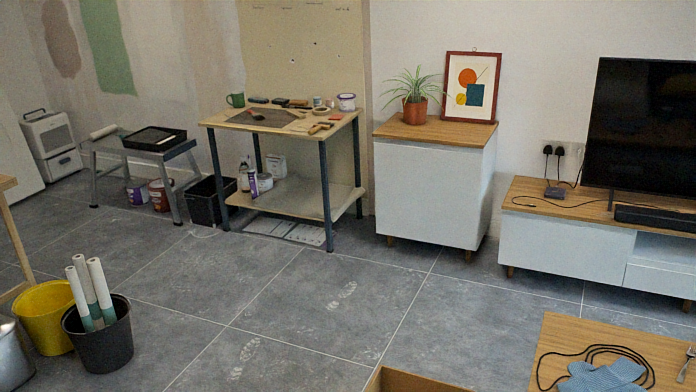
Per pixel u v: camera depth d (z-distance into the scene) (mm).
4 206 2600
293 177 3722
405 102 2891
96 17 4003
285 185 3651
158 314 2861
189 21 3677
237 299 2946
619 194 2809
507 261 2891
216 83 3804
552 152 3020
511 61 2930
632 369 1752
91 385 2428
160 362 2538
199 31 3678
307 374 2425
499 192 3278
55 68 4415
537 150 3075
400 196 3090
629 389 1664
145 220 3818
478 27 2927
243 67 3654
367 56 3261
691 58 2585
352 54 3287
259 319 2785
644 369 1740
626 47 2678
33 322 2490
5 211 2608
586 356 1812
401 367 2436
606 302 2775
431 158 2910
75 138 4680
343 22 3224
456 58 3023
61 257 3424
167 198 3855
